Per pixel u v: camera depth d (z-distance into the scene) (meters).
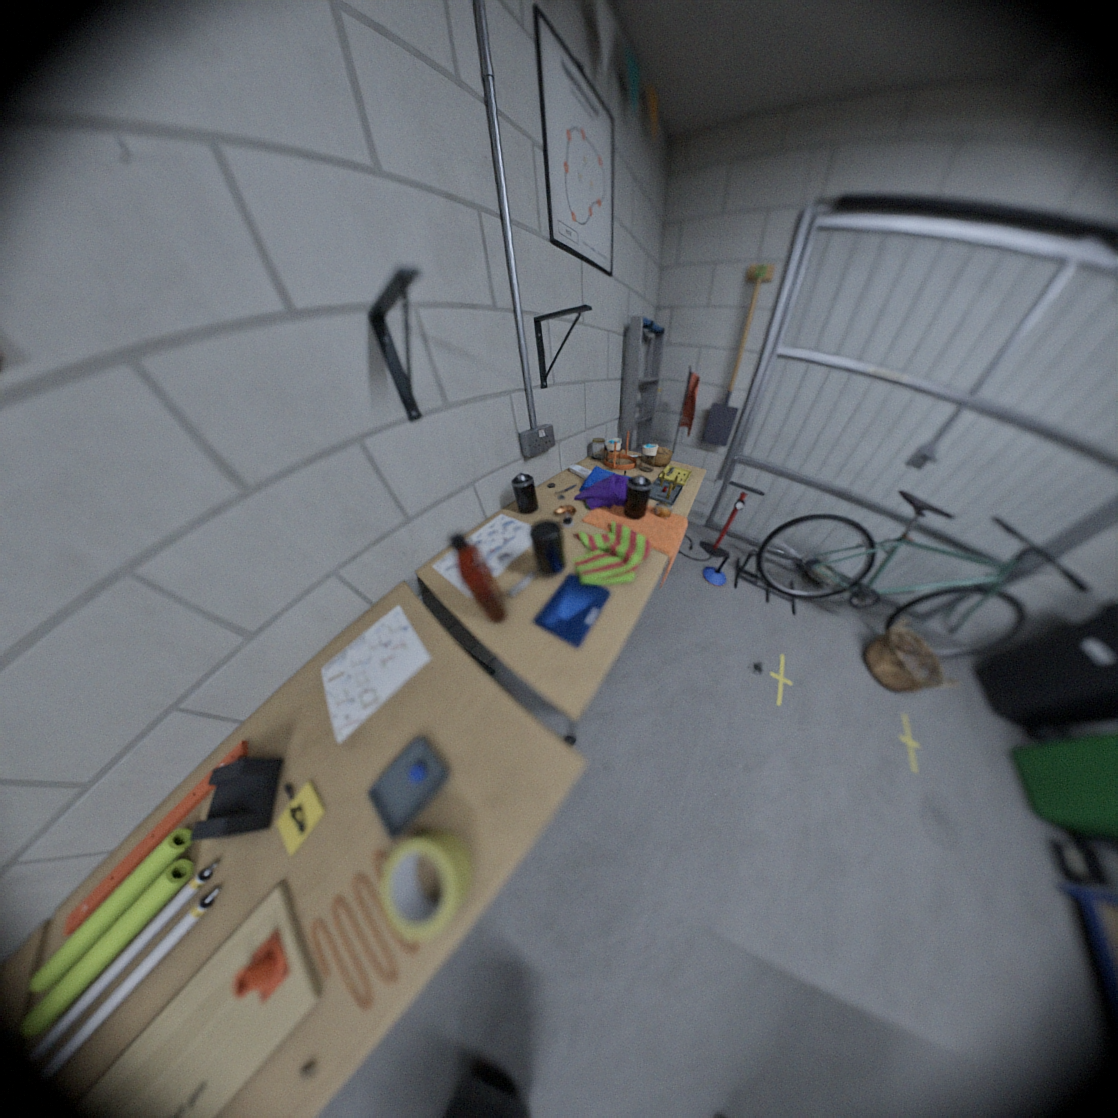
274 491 0.241
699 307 0.840
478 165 0.175
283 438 0.225
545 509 0.727
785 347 0.746
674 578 1.422
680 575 1.437
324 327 0.197
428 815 0.208
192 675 0.171
